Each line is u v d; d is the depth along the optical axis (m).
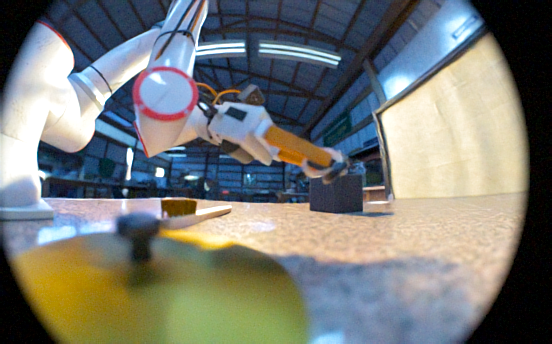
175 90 0.125
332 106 2.993
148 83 0.102
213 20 1.843
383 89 1.294
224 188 8.549
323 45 1.858
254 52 2.573
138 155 5.559
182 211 0.169
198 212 0.213
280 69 2.872
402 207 0.278
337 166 0.137
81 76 0.090
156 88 0.109
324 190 0.350
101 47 1.265
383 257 0.072
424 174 0.413
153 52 0.118
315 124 4.079
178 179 8.426
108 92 0.162
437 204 0.205
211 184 5.273
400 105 0.530
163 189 3.549
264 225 0.214
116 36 1.314
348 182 0.321
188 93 0.136
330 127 3.142
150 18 1.439
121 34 1.336
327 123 3.357
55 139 0.074
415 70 0.723
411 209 0.226
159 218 0.056
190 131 0.245
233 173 8.743
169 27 0.119
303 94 3.084
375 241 0.107
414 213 0.182
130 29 1.396
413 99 0.431
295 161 0.187
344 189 0.318
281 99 4.033
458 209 0.104
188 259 0.060
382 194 0.915
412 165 0.488
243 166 8.669
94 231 0.071
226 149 0.192
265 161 0.217
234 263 0.070
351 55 1.781
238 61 2.973
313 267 0.081
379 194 0.949
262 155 0.202
